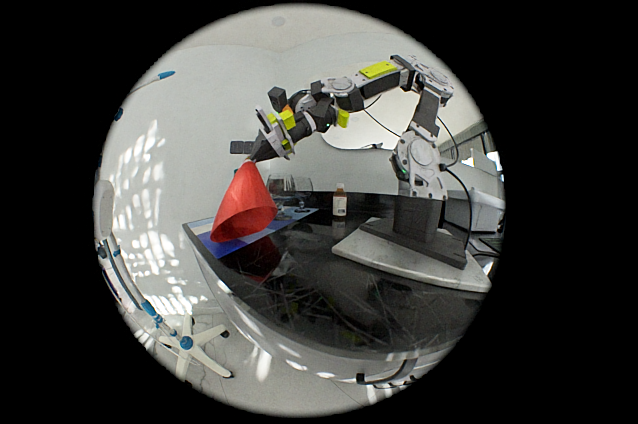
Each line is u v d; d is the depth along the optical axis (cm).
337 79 12.7
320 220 33.0
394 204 37.9
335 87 13.6
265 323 6.4
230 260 12.6
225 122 47.3
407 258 9.4
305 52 35.1
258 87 49.6
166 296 32.4
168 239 38.7
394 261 9.6
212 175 50.9
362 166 43.9
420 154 9.3
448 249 6.3
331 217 36.4
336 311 6.3
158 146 26.5
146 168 24.3
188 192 44.5
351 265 11.9
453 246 6.1
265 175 67.2
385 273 9.3
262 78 48.1
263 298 7.6
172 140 31.7
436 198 9.0
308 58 36.9
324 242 18.8
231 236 20.0
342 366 6.4
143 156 20.6
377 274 9.5
